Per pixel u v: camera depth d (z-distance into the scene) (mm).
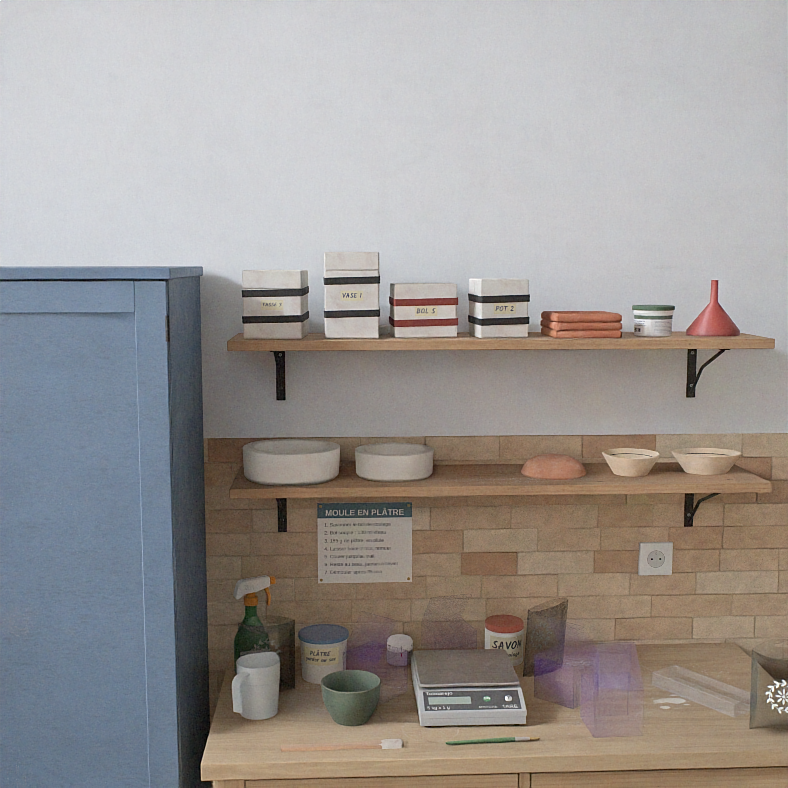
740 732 2204
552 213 2586
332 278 2362
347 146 2541
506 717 2226
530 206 2581
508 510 2658
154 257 2549
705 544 2695
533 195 2578
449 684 2278
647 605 2705
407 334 2401
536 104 2552
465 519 2655
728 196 2603
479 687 2289
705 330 2445
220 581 2640
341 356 2601
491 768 2099
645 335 2457
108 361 2072
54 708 2150
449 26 2520
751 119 2583
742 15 2552
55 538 2108
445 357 2615
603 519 2672
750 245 2620
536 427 2648
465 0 2515
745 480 2437
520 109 2552
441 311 2402
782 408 2675
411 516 2641
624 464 2466
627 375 2644
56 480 2094
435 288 2395
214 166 2531
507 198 2576
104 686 2150
